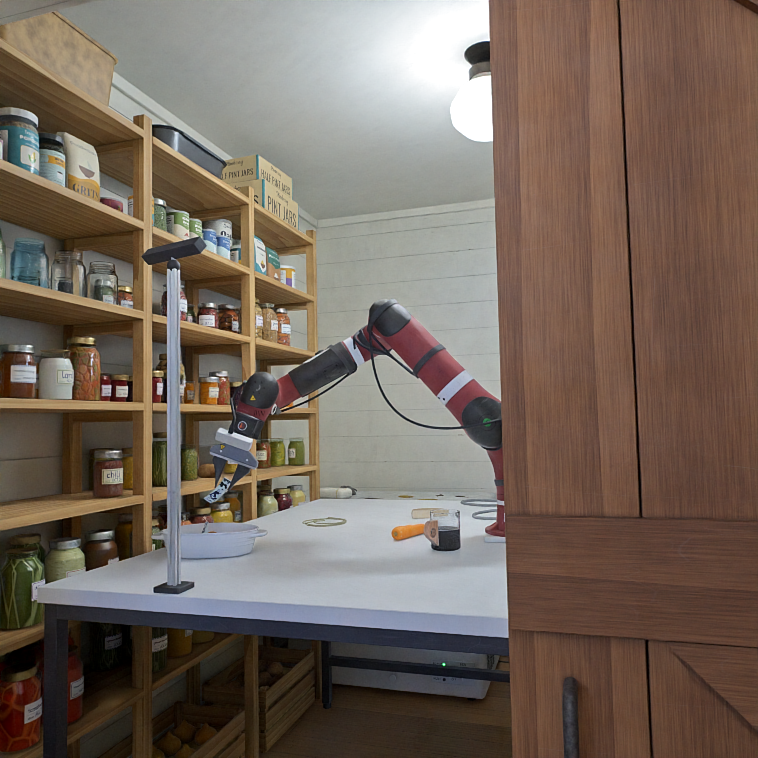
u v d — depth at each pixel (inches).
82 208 66.52
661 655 28.30
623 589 28.31
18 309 65.86
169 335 54.53
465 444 139.80
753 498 27.56
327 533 79.42
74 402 62.92
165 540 66.86
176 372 54.39
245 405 68.33
